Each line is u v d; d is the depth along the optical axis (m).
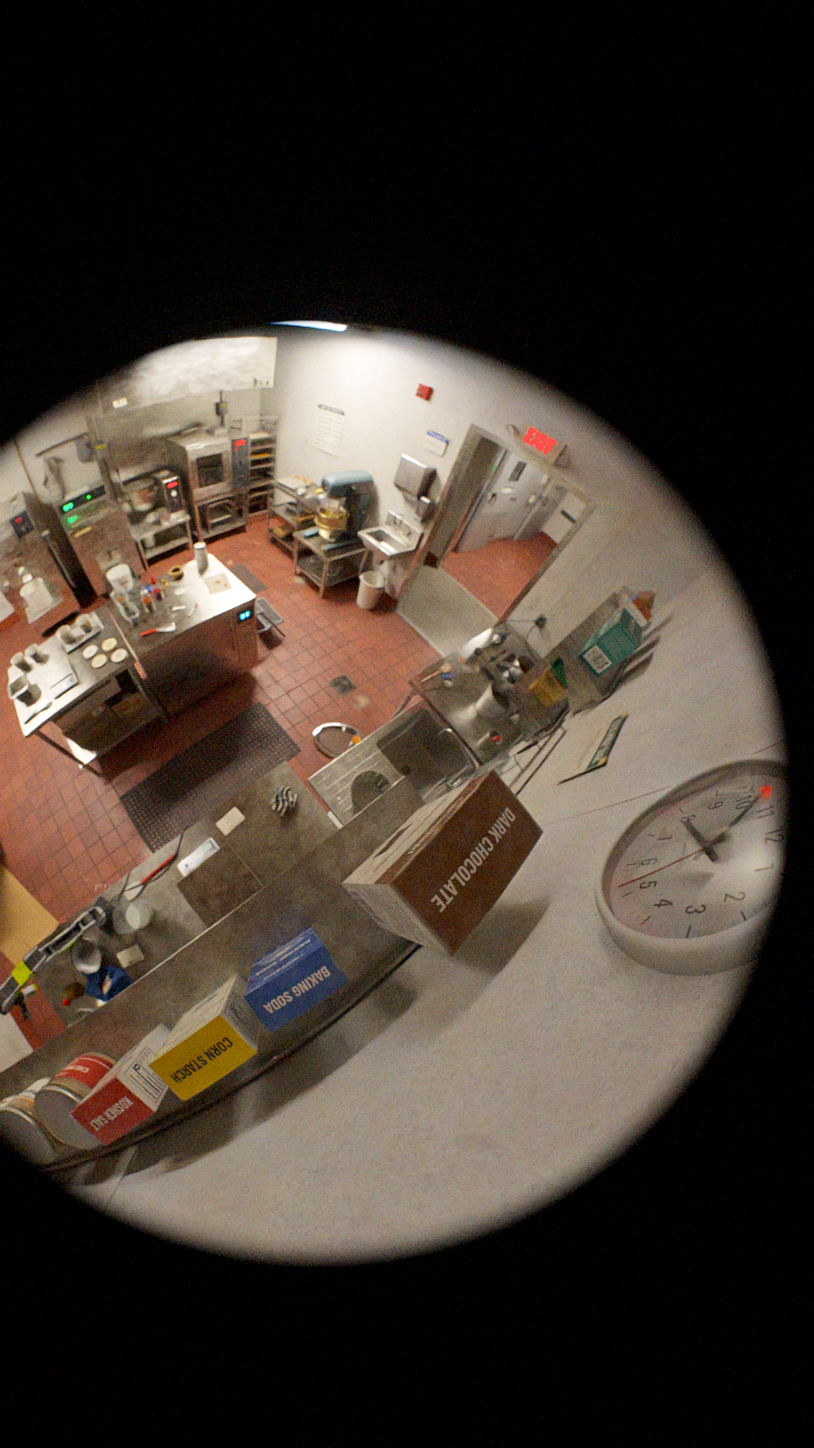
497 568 4.030
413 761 2.064
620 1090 0.112
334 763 1.655
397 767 2.035
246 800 1.539
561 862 0.463
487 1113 0.183
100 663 1.629
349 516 2.522
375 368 1.206
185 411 1.827
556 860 0.482
